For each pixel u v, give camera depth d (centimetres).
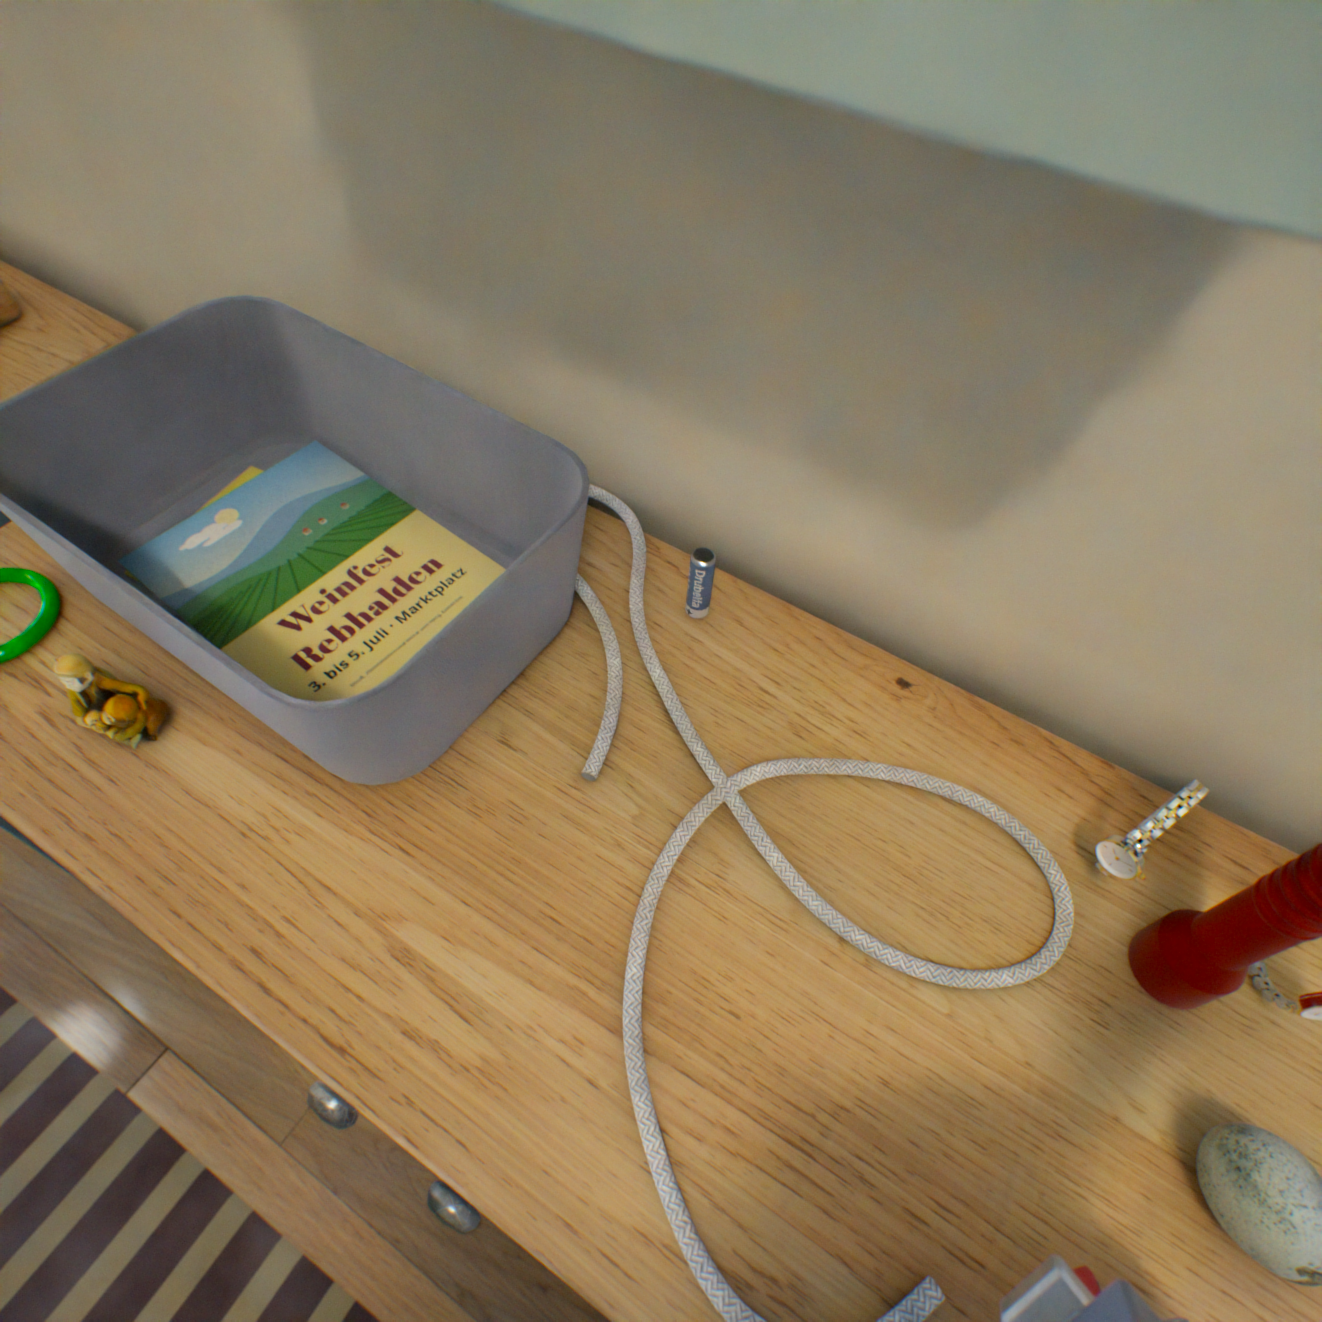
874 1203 32.9
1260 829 44.9
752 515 49.9
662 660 48.3
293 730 37.8
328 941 38.0
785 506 47.9
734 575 54.7
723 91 33.7
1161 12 13.4
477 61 39.0
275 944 37.8
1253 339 29.6
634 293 43.3
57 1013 119.8
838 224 34.9
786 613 50.8
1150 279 30.0
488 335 51.7
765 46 16.9
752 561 52.8
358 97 44.4
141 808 41.5
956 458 39.5
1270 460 32.0
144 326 76.9
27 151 66.9
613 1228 32.0
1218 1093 35.8
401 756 40.2
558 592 44.9
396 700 35.9
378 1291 102.7
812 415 42.4
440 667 37.6
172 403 51.2
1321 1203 30.2
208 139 53.6
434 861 40.5
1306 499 32.3
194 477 54.3
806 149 33.5
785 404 42.9
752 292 39.4
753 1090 35.1
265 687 34.3
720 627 49.9
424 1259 104.7
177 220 61.9
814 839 42.1
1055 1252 32.2
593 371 48.9
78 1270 102.7
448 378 57.0
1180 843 42.8
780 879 40.7
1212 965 34.9
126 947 125.6
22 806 41.3
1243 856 42.5
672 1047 36.0
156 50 50.6
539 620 44.8
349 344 49.0
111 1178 108.2
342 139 47.1
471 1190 32.6
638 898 39.9
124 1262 103.2
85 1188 107.5
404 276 52.2
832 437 42.7
